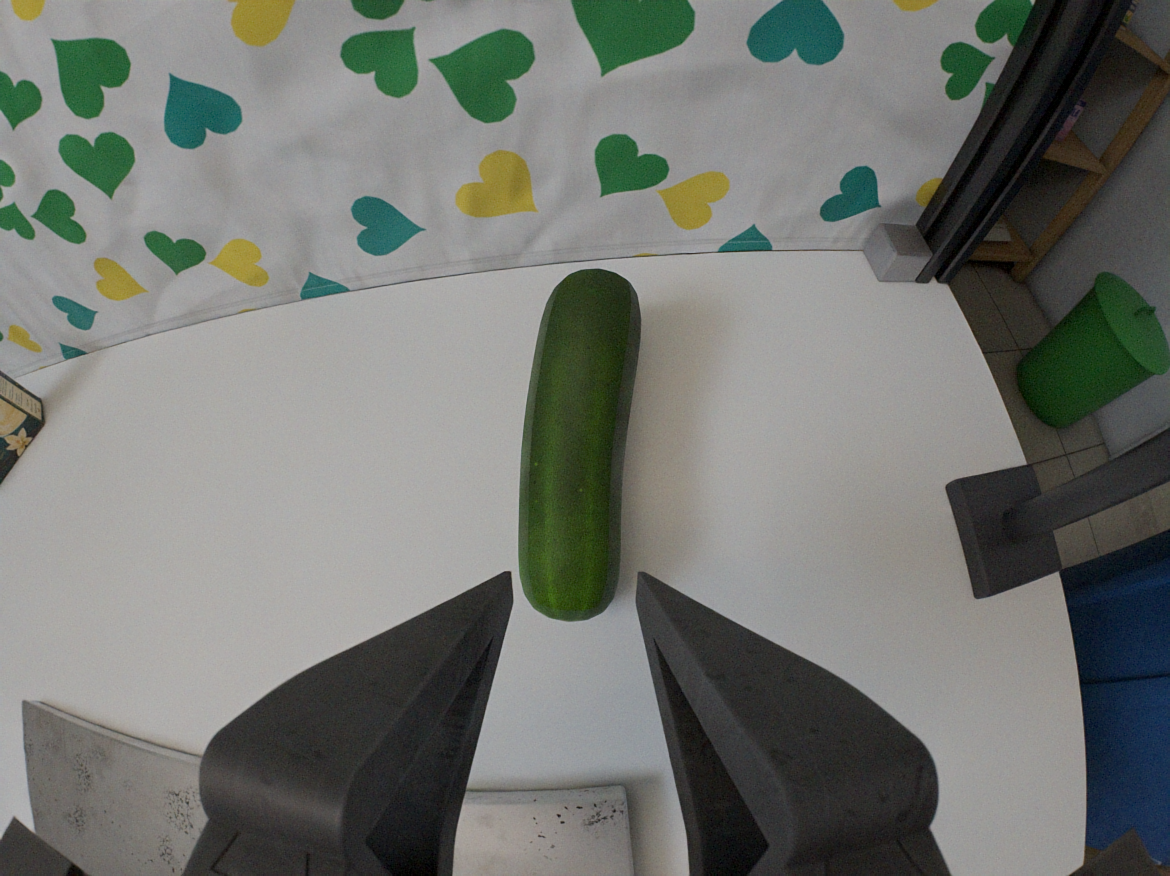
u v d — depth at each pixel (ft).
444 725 0.258
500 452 0.740
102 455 0.753
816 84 0.577
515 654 0.615
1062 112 0.460
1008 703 0.536
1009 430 0.731
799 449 0.730
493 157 0.672
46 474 0.735
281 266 0.799
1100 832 1.058
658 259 0.900
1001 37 0.448
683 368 0.796
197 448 0.755
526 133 0.640
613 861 0.457
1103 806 1.073
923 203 0.786
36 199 0.476
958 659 0.576
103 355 0.870
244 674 0.591
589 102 0.603
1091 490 0.444
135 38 0.348
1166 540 1.429
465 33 0.488
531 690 0.594
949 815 0.474
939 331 0.824
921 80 0.548
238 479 0.728
